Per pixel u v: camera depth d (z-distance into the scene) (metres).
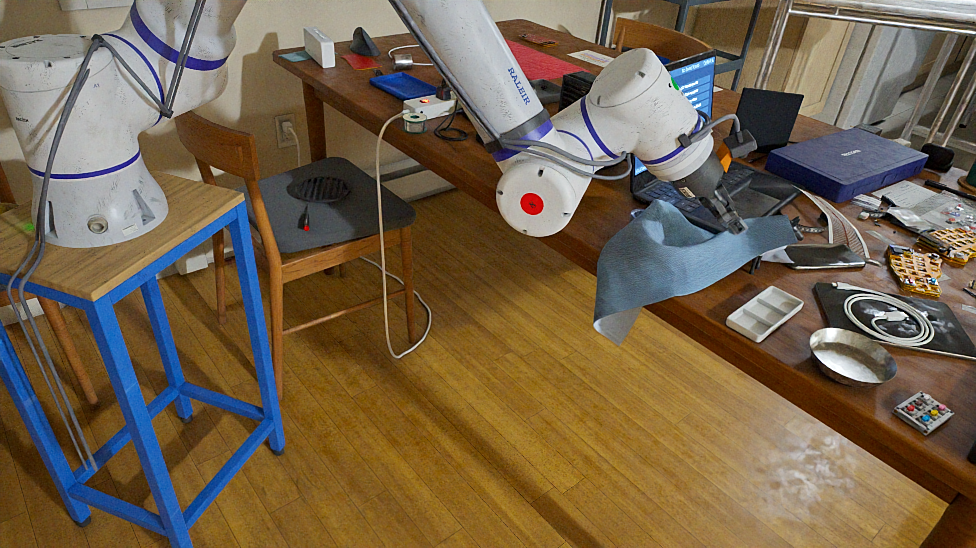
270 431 1.508
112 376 1.018
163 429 1.630
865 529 1.536
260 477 1.533
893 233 1.197
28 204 1.105
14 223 1.053
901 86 3.863
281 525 1.433
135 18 1.002
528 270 2.349
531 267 2.367
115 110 0.968
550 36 2.210
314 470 1.561
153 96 0.979
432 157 1.364
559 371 1.915
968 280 1.077
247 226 1.229
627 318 1.070
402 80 1.702
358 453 1.612
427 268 2.313
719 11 3.314
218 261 1.858
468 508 1.504
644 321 2.147
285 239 1.569
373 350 1.932
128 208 1.026
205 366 1.825
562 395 1.833
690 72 1.275
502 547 1.428
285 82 2.115
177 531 1.253
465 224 2.592
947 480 0.744
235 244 1.237
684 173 0.886
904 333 0.928
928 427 0.774
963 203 1.329
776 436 1.762
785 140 1.450
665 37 2.379
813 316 0.960
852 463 1.702
